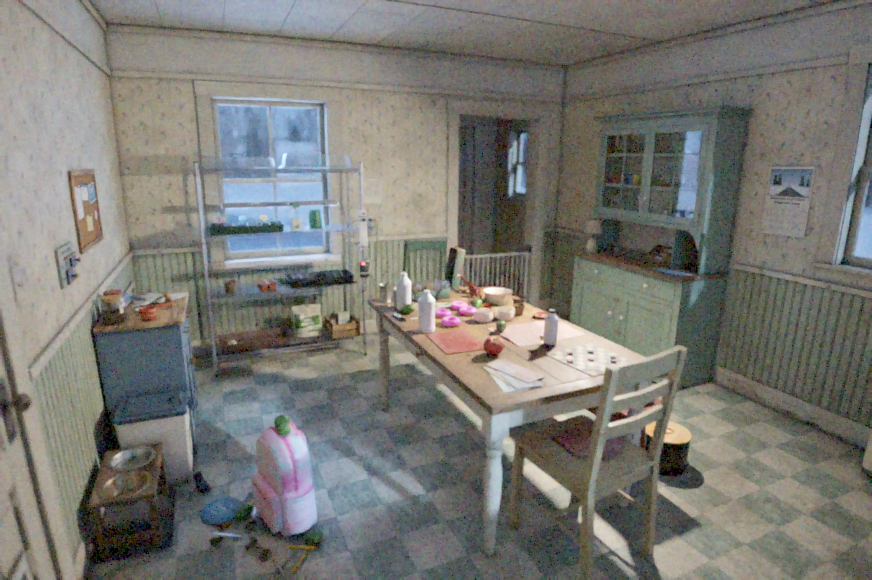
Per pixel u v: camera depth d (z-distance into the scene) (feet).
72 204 7.705
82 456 6.886
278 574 6.484
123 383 8.398
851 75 8.981
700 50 11.898
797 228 10.215
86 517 6.703
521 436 7.127
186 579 6.351
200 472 8.183
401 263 15.654
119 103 11.747
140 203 12.415
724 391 11.901
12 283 5.178
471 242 21.319
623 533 7.275
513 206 20.180
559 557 6.828
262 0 9.849
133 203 12.351
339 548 6.963
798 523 7.406
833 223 9.546
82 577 6.129
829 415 9.903
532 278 17.781
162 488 7.969
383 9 10.498
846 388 9.595
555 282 18.062
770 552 6.846
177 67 12.072
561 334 8.480
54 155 7.000
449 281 10.607
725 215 11.360
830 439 9.735
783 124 10.292
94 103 9.833
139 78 11.797
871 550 6.808
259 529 7.296
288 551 6.886
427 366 8.229
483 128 20.448
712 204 11.099
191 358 10.523
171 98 12.170
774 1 9.302
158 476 7.317
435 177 15.492
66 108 7.787
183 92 12.247
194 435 9.225
